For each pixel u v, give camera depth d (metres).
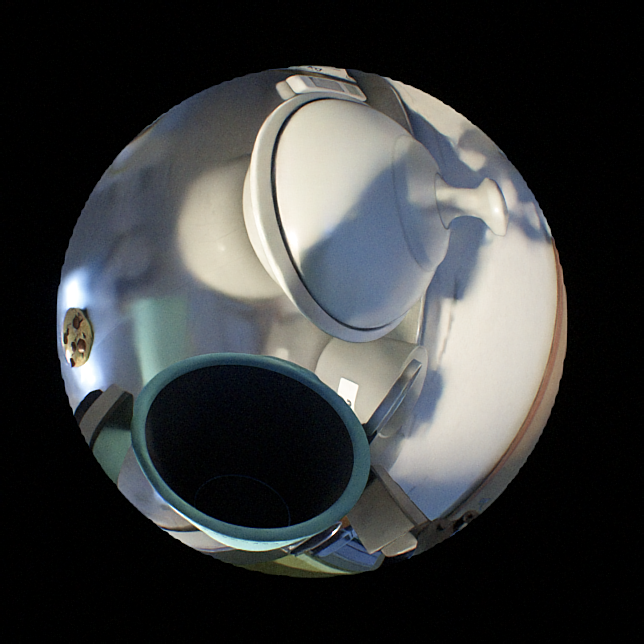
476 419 0.281
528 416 0.177
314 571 0.711
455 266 0.280
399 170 0.100
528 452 0.141
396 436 0.382
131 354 0.145
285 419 0.108
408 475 0.407
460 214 0.119
